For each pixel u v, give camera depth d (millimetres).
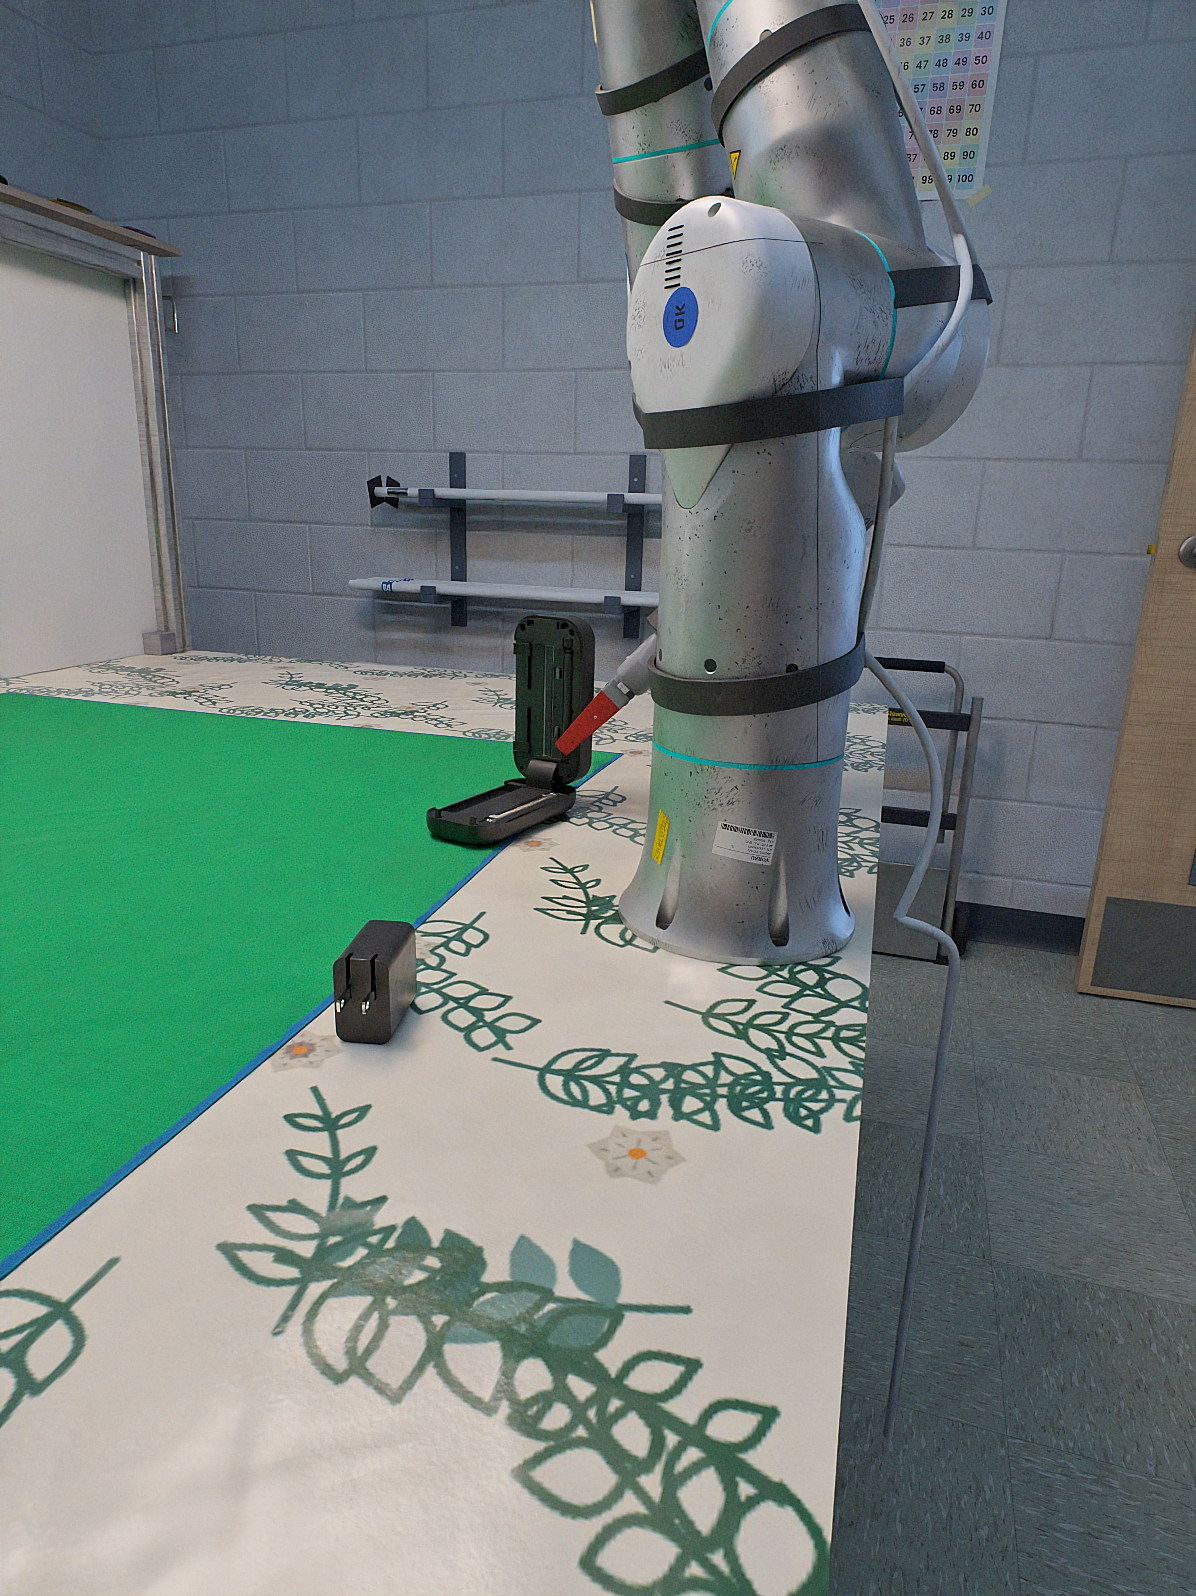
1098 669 2324
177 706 1299
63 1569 254
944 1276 1430
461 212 2490
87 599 1583
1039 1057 2023
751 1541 266
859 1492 1109
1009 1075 1954
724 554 561
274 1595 250
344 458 2758
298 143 2568
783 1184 409
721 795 597
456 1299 344
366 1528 267
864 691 2498
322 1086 467
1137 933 2219
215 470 2890
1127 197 2074
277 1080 471
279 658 1715
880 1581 1017
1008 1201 1592
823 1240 378
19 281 1403
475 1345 326
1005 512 2297
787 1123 450
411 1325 333
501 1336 330
